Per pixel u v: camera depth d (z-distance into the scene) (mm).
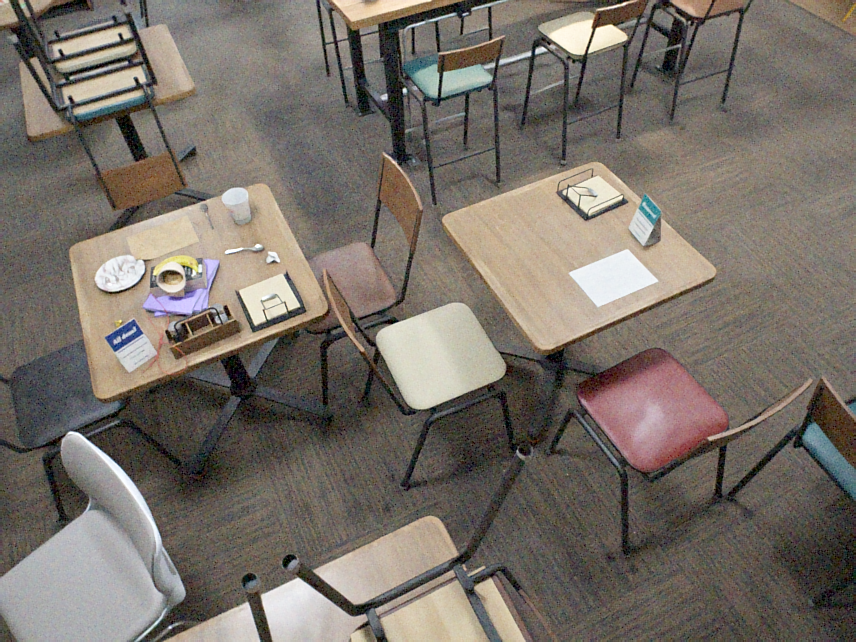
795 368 2792
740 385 2751
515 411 2722
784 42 4505
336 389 2832
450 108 4152
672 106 3868
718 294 3074
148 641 1835
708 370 2806
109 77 3025
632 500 2452
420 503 2484
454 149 3877
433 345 2356
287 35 4869
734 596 2215
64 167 3951
